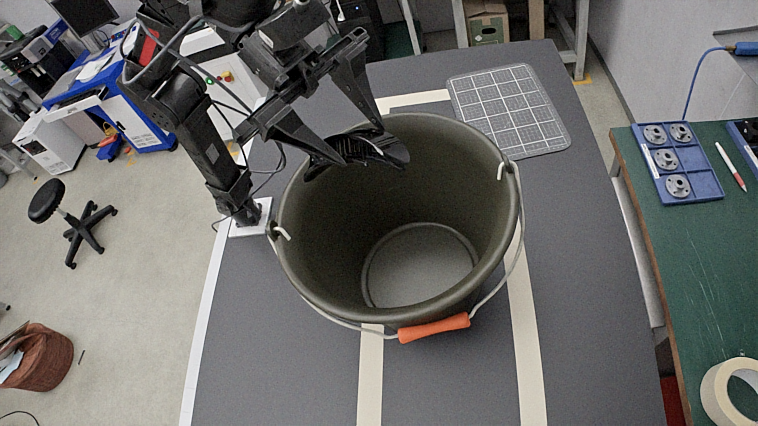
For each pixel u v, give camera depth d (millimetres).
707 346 558
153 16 366
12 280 2503
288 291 766
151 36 374
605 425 500
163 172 2584
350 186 663
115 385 1776
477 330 638
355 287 702
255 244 848
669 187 728
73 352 1961
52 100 2248
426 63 1031
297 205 581
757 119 716
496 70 950
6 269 2607
